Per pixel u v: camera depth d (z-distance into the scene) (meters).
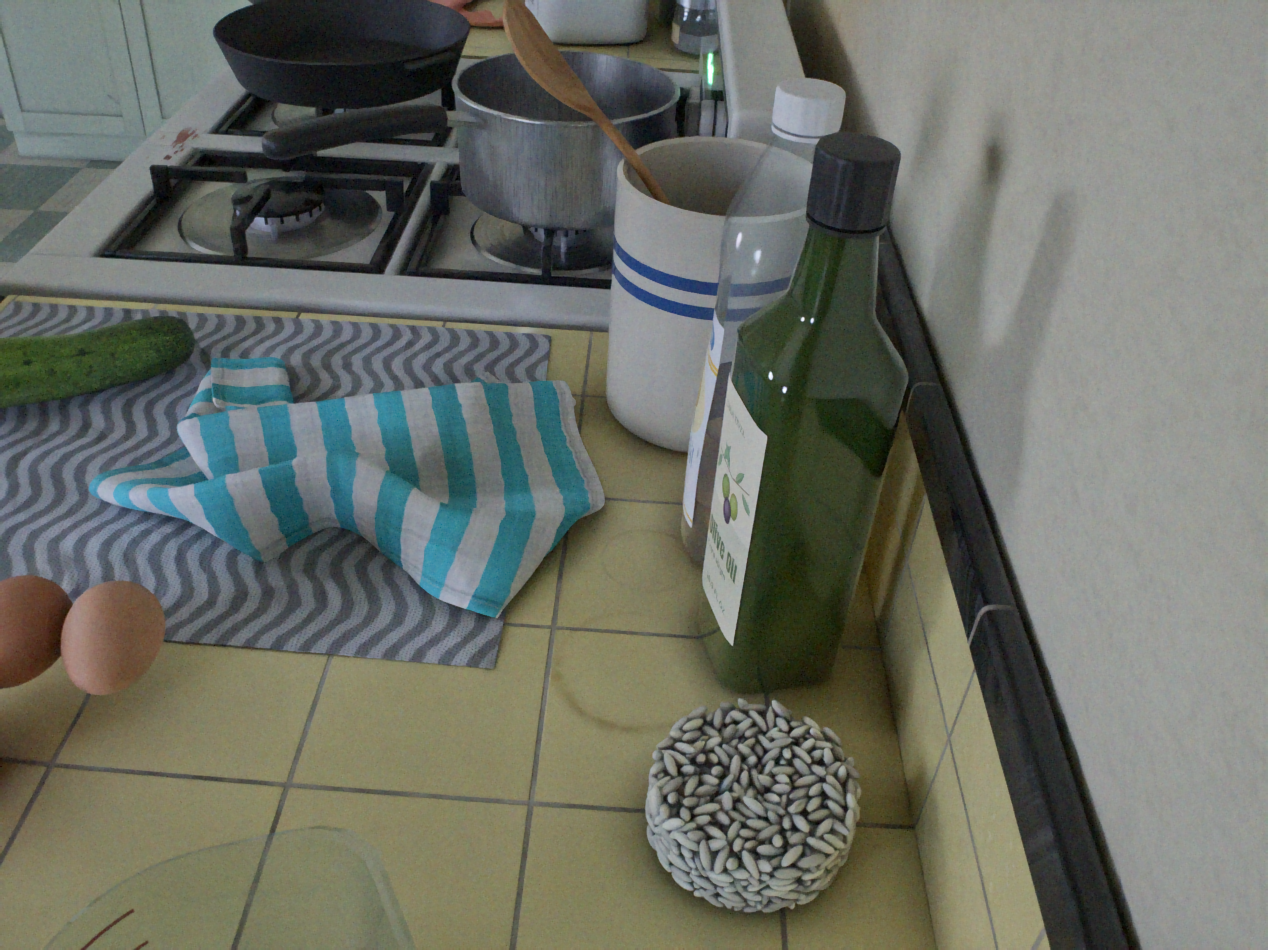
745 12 0.911
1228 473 0.271
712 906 0.444
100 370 0.684
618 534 0.624
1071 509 0.369
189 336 0.718
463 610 0.568
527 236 0.948
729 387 0.475
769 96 0.741
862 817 0.482
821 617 0.508
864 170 0.388
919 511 0.510
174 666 0.528
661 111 0.836
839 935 0.436
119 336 0.689
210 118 1.097
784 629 0.507
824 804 0.444
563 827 0.470
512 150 0.826
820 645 0.521
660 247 0.609
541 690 0.530
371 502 0.576
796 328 0.429
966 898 0.404
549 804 0.479
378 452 0.643
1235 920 0.253
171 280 0.826
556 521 0.601
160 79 3.065
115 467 0.645
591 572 0.598
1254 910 0.245
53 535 0.595
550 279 0.859
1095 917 0.302
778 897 0.431
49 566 0.576
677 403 0.663
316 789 0.477
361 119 0.763
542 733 0.509
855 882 0.456
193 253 0.863
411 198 0.969
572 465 0.670
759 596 0.491
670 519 0.637
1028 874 0.347
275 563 0.588
